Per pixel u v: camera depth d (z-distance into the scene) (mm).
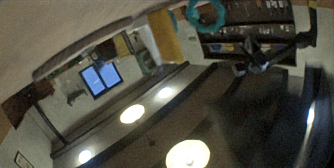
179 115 2293
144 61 3690
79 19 79
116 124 2734
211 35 2861
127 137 2065
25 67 87
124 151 1938
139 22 365
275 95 55
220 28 2566
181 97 2591
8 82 69
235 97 92
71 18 68
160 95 3071
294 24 1052
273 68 1923
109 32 209
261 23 1658
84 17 82
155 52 427
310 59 1045
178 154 970
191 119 2083
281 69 1755
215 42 2718
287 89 57
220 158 1235
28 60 79
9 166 497
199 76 2946
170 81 3586
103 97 3475
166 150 1706
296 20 1074
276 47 1612
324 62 718
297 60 1346
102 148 2140
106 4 80
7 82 66
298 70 1378
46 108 2559
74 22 79
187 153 964
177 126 2071
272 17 1481
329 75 622
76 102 3057
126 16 212
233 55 2630
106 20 151
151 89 3396
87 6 62
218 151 1340
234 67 460
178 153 975
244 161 62
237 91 2136
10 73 57
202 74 2967
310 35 217
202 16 2764
